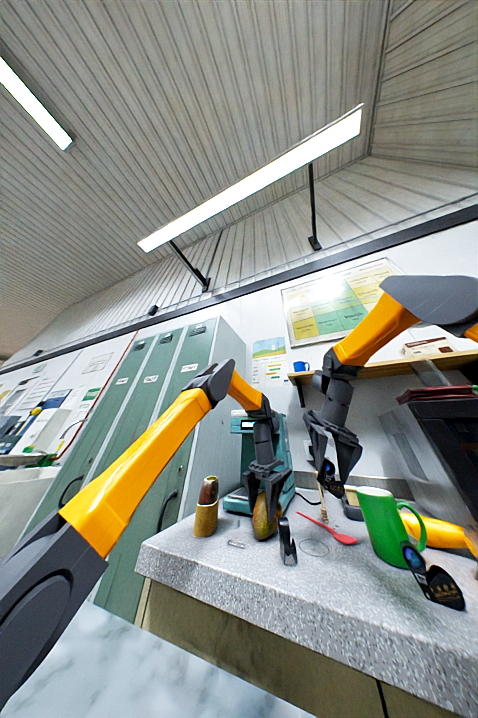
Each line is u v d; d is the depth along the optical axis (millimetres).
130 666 181
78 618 229
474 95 1404
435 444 365
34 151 2898
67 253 4513
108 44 2103
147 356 1080
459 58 1437
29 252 4499
